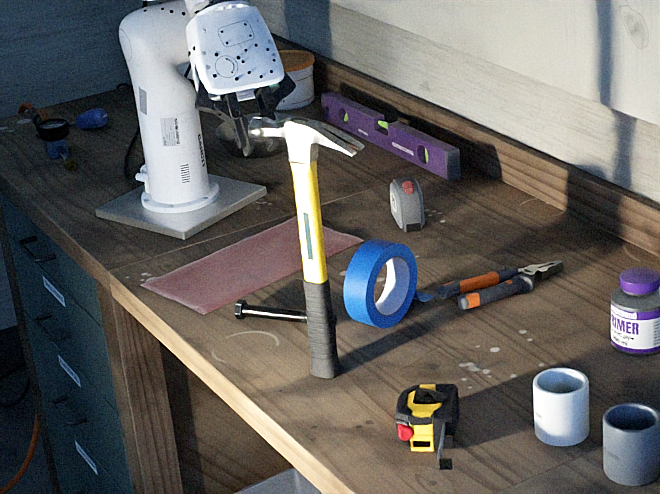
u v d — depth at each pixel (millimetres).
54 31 3559
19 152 2616
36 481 3273
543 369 1751
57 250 2490
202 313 1968
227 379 1800
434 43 2389
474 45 2223
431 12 2305
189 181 2258
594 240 2064
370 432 1658
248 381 1790
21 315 2877
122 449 2494
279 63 1710
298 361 1824
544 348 1797
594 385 1707
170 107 2201
